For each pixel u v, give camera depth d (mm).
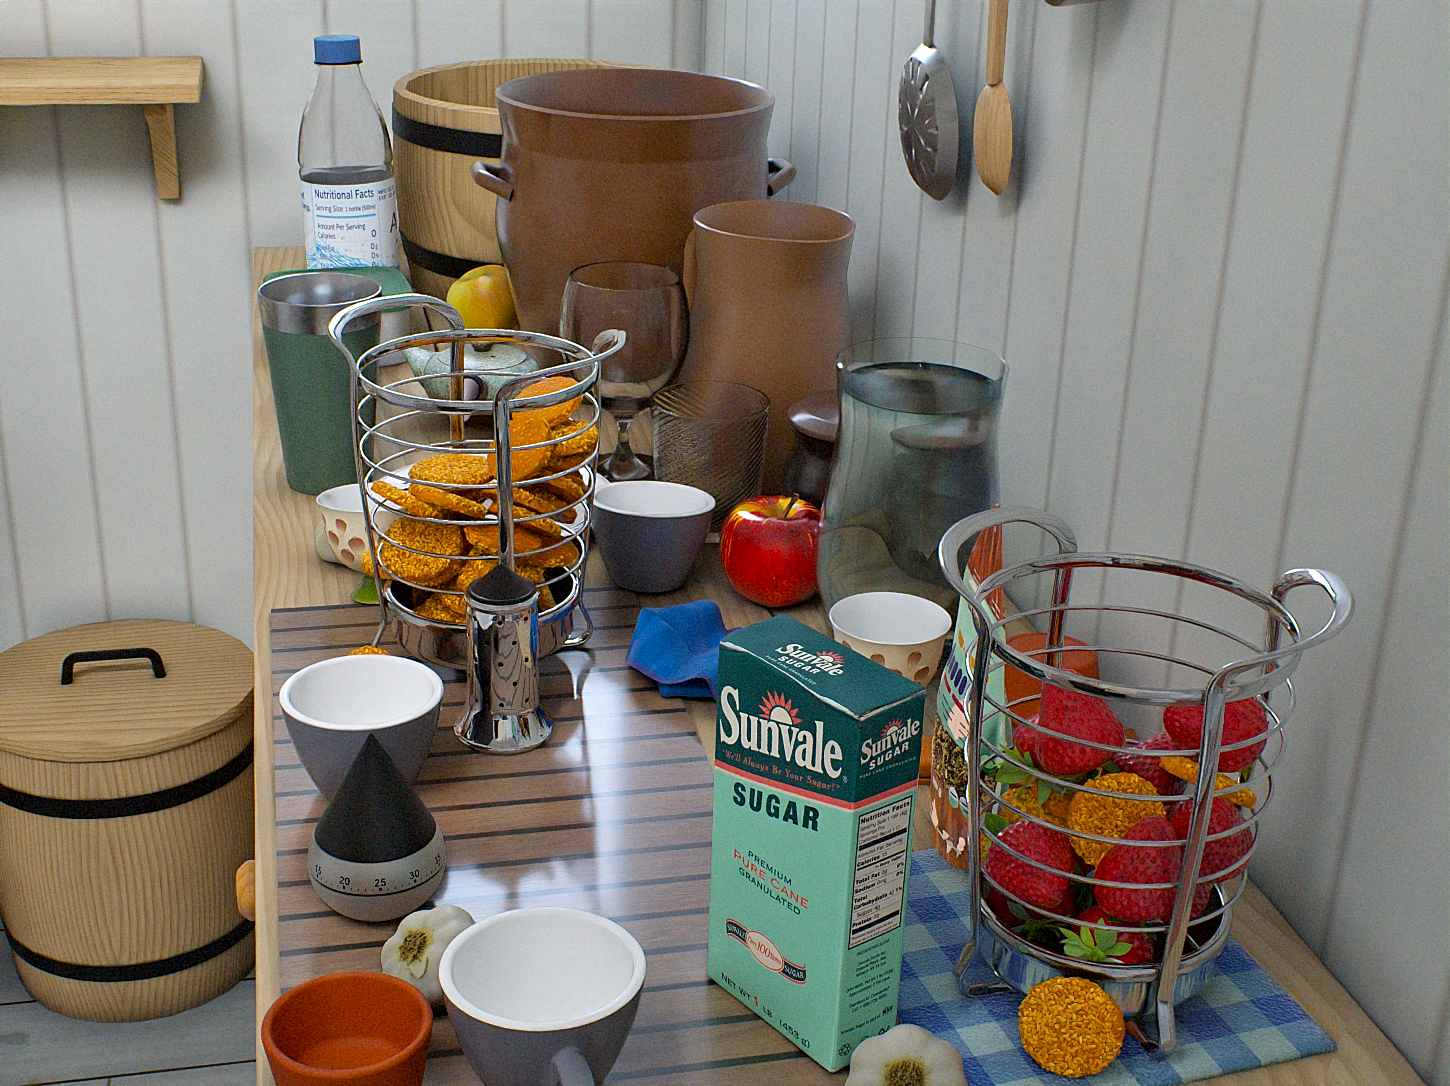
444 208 1817
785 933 813
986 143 1204
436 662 1121
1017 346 1255
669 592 1275
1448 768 806
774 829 804
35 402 2115
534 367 1554
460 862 959
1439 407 796
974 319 1331
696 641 1184
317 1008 807
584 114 1494
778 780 795
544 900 931
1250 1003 872
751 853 820
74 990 2080
